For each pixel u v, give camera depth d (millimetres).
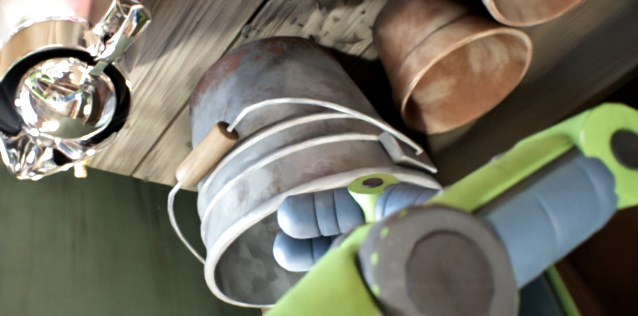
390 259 57
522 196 66
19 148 250
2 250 413
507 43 371
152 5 355
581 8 372
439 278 57
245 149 331
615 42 348
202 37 389
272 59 381
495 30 326
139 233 524
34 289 408
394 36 383
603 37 355
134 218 534
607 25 355
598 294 409
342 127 322
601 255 414
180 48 392
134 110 433
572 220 66
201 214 384
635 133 73
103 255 476
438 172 435
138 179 581
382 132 338
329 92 353
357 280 58
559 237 66
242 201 308
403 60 365
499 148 396
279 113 336
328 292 58
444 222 60
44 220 460
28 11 229
